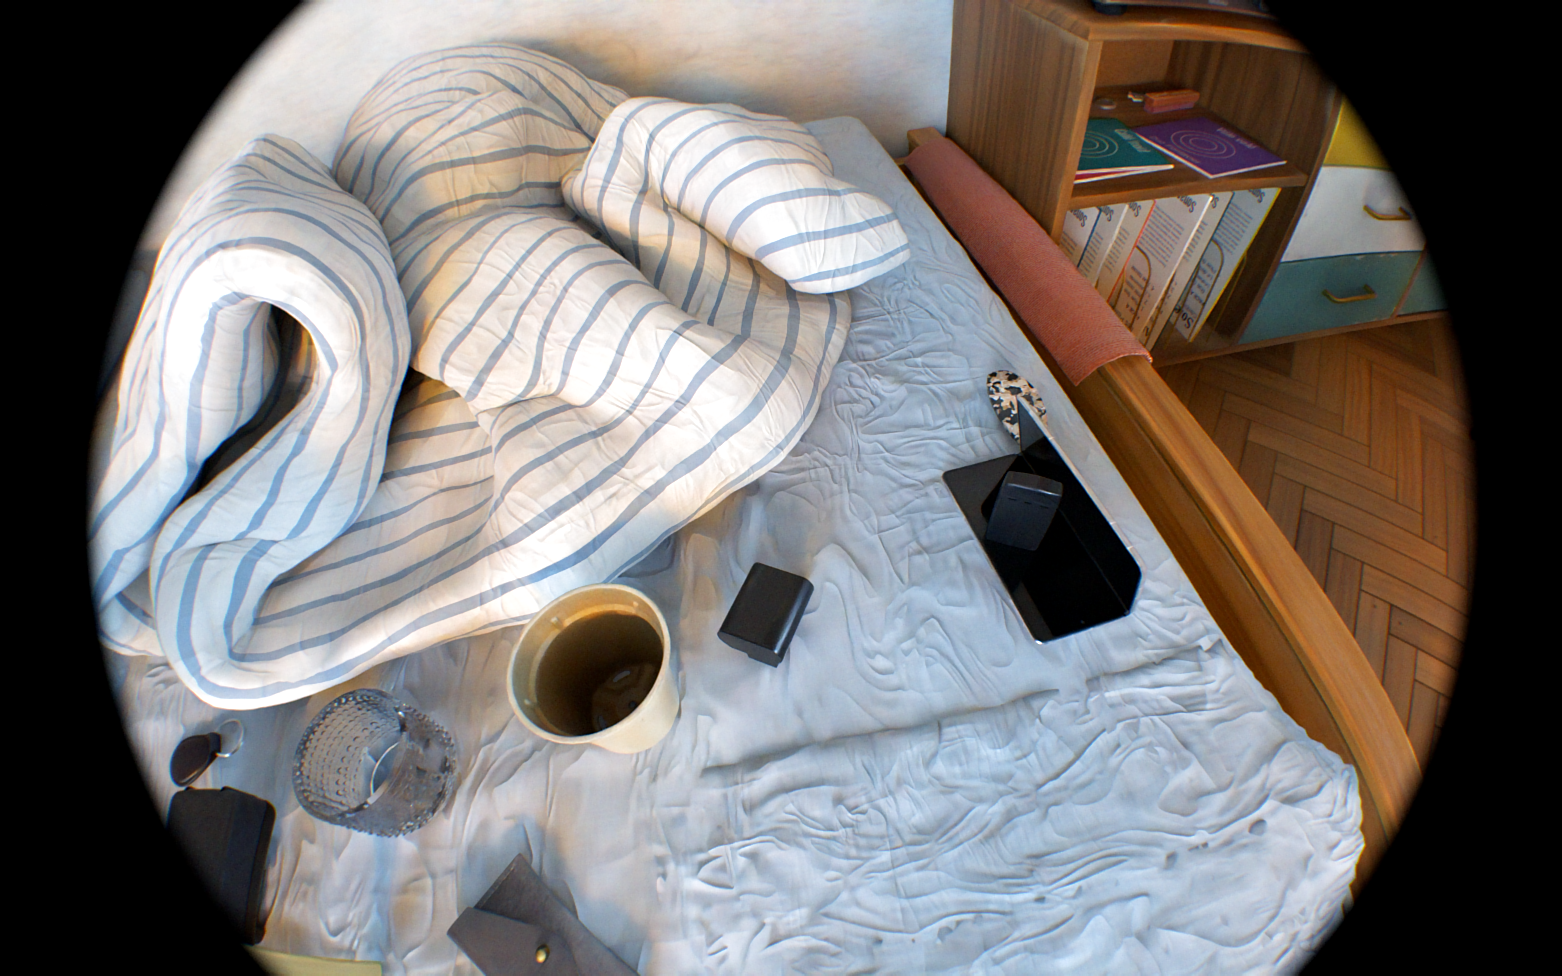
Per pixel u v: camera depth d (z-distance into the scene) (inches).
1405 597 35.44
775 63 37.48
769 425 17.42
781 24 35.65
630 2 33.12
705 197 20.86
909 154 42.83
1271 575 18.77
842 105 40.37
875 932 11.99
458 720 16.01
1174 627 15.31
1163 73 40.22
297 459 14.37
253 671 14.40
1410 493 40.12
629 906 12.91
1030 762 13.72
